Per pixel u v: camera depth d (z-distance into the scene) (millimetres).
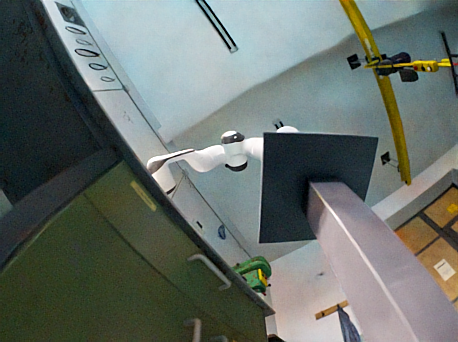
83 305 201
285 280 3004
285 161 519
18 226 173
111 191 371
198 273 504
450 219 2186
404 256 251
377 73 1795
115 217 349
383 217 2794
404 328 153
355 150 509
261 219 590
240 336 490
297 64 2211
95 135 402
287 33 2047
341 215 371
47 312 149
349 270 304
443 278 1706
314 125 2535
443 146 2650
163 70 2197
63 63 350
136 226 392
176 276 421
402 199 2780
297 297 2631
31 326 120
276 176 535
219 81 2290
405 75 1400
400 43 1988
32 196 211
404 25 1854
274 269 3318
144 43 2032
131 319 258
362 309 248
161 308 328
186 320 355
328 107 2435
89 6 1693
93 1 1670
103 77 1638
